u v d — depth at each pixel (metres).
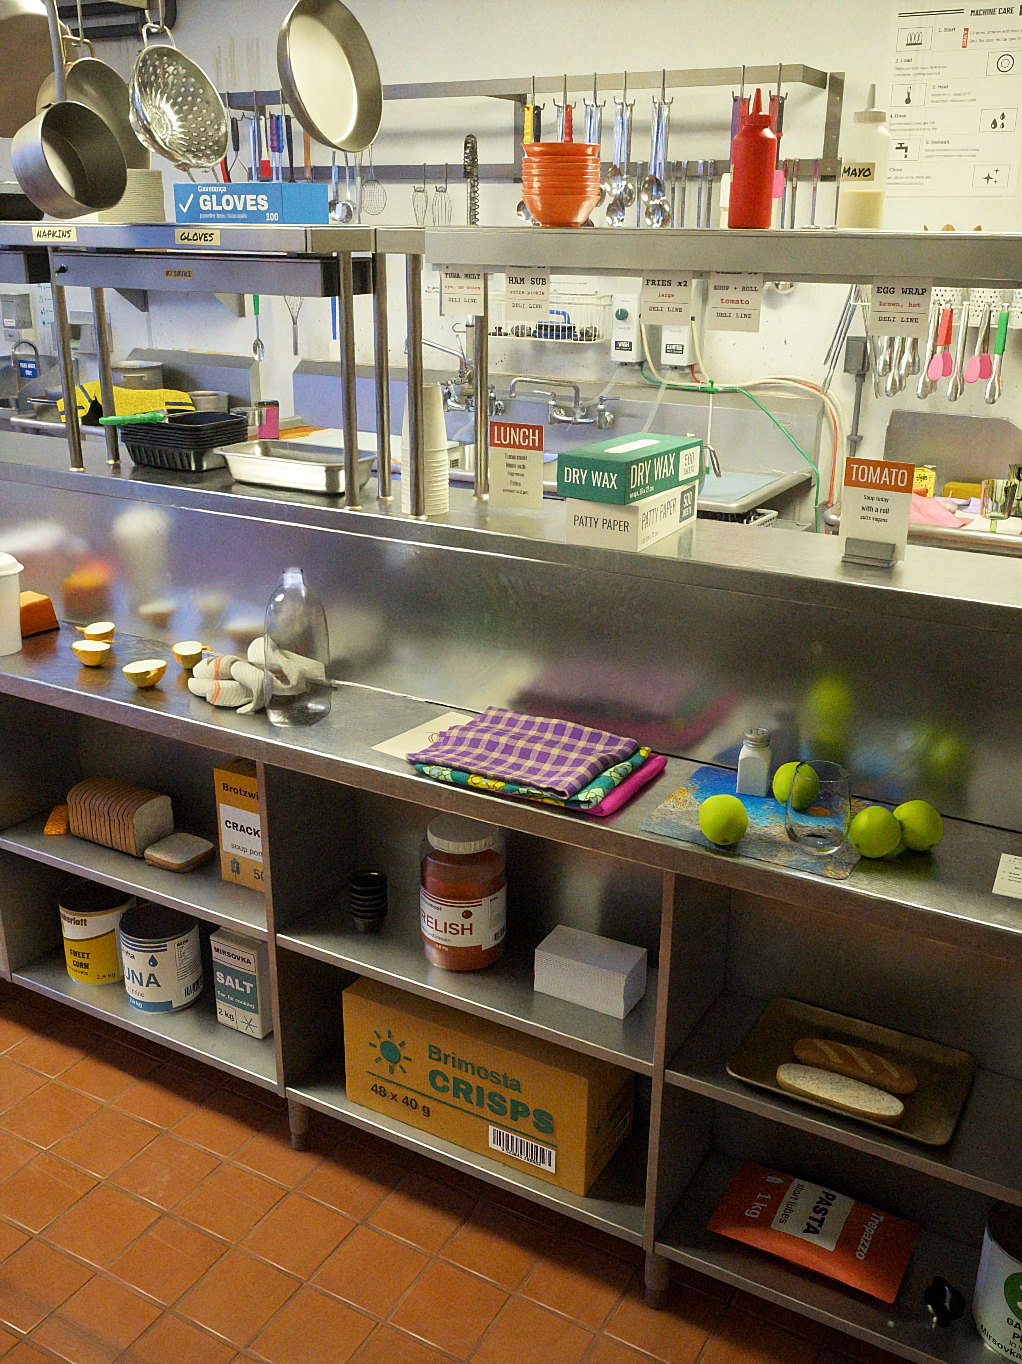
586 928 2.255
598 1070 2.101
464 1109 2.224
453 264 1.956
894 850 1.764
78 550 2.641
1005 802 1.817
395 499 2.353
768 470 4.528
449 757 1.989
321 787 2.341
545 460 4.893
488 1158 2.234
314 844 2.354
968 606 1.762
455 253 1.930
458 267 1.953
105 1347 2.063
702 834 1.801
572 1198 2.144
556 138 4.632
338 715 2.224
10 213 2.472
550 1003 2.100
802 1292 1.960
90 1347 2.063
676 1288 2.187
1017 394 4.109
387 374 2.278
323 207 2.186
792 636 1.905
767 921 2.064
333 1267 2.225
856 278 1.666
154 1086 2.683
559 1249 2.267
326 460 2.507
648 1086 2.290
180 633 2.561
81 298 6.042
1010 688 1.766
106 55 5.544
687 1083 1.927
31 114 3.106
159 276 2.295
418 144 4.918
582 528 2.023
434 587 2.211
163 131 2.637
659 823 1.833
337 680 2.387
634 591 2.017
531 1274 2.216
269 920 2.291
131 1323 2.108
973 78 3.905
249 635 2.467
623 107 4.166
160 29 2.548
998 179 3.952
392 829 2.418
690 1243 2.052
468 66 4.721
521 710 2.195
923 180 4.059
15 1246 2.263
